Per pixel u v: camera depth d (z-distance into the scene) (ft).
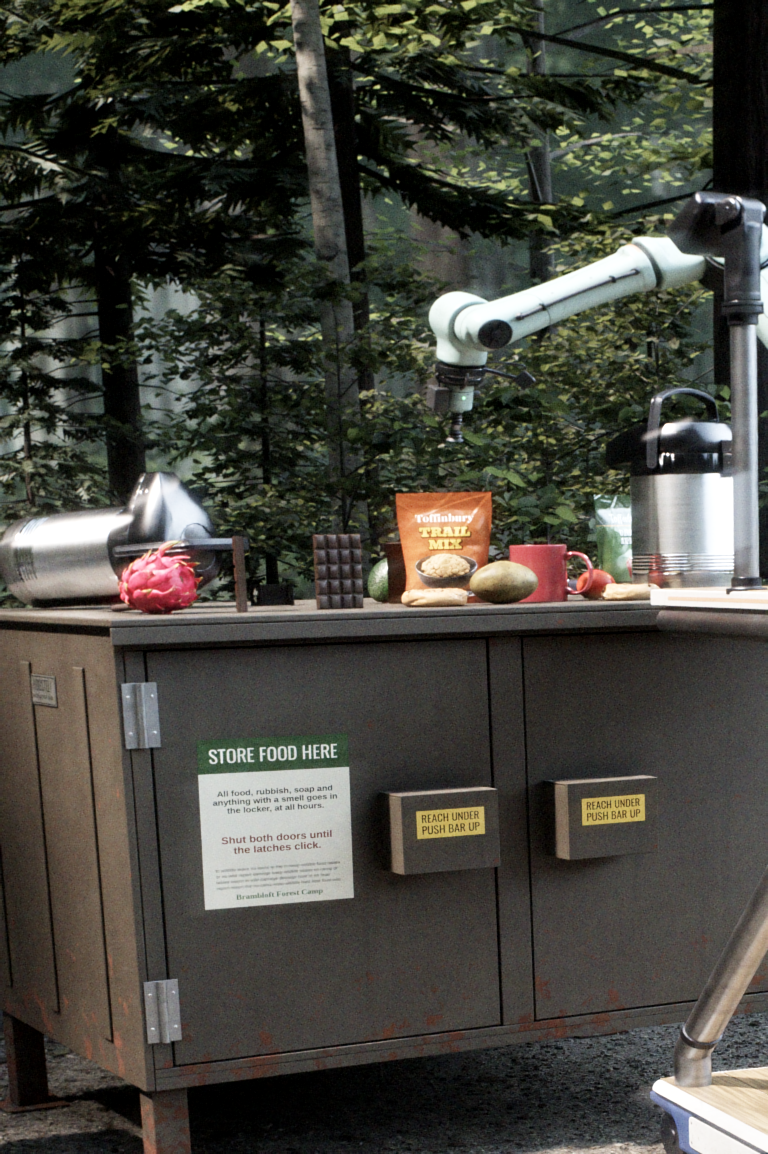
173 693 9.834
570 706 10.763
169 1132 10.293
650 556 11.367
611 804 10.713
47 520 11.273
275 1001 10.332
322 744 10.204
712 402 11.540
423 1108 12.052
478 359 10.472
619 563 12.124
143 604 10.031
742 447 9.458
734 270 9.302
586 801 10.646
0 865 11.616
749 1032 13.767
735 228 9.257
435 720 10.446
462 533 10.991
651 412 11.215
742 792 11.311
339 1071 12.942
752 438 9.458
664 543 11.310
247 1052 10.314
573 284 10.268
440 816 10.303
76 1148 11.356
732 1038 13.620
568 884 10.940
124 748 9.774
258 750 10.066
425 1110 12.008
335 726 10.218
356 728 10.268
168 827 9.937
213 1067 10.246
